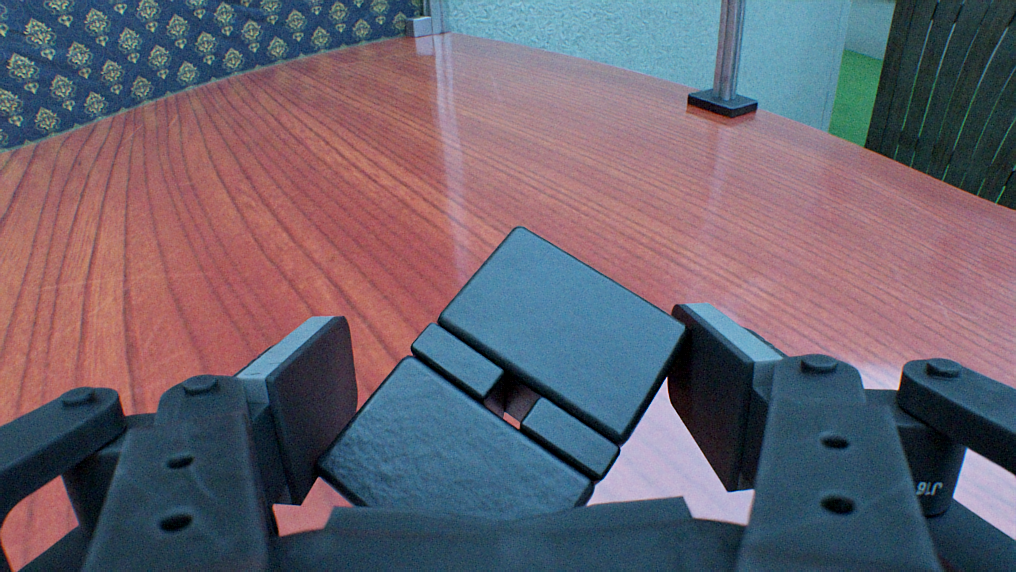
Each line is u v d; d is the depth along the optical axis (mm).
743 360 71
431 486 80
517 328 93
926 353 225
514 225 339
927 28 2075
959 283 273
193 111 647
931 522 55
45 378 229
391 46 891
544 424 85
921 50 2143
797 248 309
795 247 310
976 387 51
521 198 370
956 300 259
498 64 720
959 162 2196
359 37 924
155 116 659
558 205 360
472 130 490
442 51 820
